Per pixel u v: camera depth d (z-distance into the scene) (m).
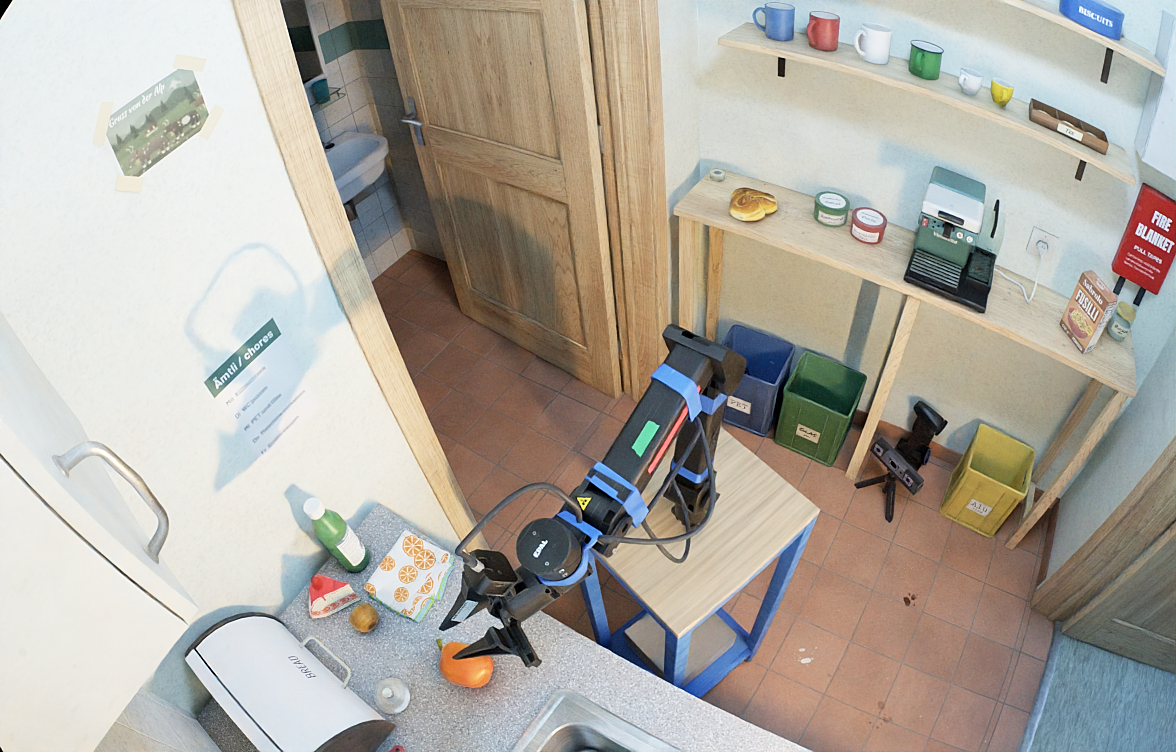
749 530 1.079
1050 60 1.047
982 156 1.360
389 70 2.425
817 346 2.200
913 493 1.896
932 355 1.905
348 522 1.173
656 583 1.031
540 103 1.706
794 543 1.163
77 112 0.462
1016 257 1.481
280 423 0.942
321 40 2.269
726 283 2.257
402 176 2.920
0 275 0.441
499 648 0.718
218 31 0.581
